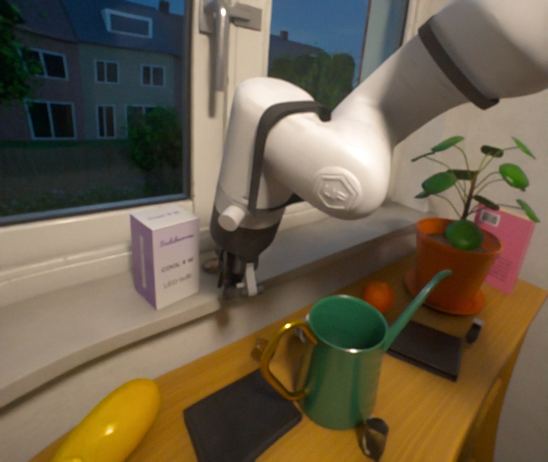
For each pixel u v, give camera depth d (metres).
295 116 0.243
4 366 0.320
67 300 0.394
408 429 0.390
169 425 0.366
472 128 0.927
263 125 0.234
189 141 0.507
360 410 0.378
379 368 0.386
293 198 0.323
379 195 0.233
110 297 0.408
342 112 0.286
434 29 0.231
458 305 0.627
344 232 0.689
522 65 0.174
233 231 0.314
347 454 0.356
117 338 0.354
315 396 0.378
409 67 0.279
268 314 0.562
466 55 0.215
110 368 0.389
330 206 0.242
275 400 0.393
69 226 0.415
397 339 0.523
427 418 0.407
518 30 0.165
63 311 0.377
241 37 0.490
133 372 0.412
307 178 0.242
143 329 0.373
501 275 0.726
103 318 0.372
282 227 0.664
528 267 0.854
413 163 0.890
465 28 0.192
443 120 0.816
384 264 0.809
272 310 0.566
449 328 0.586
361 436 0.376
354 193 0.229
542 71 0.175
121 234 0.465
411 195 0.906
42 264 0.395
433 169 0.850
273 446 0.355
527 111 0.817
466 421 0.411
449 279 0.603
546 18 0.159
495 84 0.215
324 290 0.659
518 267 0.698
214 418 0.361
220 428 0.352
